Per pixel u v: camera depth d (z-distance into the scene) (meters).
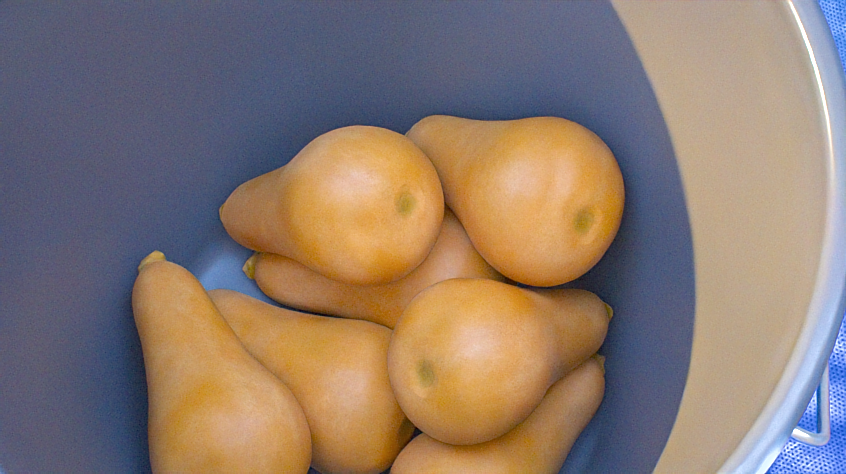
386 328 0.777
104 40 0.679
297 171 0.735
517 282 0.807
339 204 0.720
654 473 0.674
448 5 0.740
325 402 0.750
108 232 0.750
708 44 0.643
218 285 0.833
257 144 0.810
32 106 0.653
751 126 0.630
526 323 0.715
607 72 0.719
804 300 0.560
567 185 0.716
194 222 0.816
